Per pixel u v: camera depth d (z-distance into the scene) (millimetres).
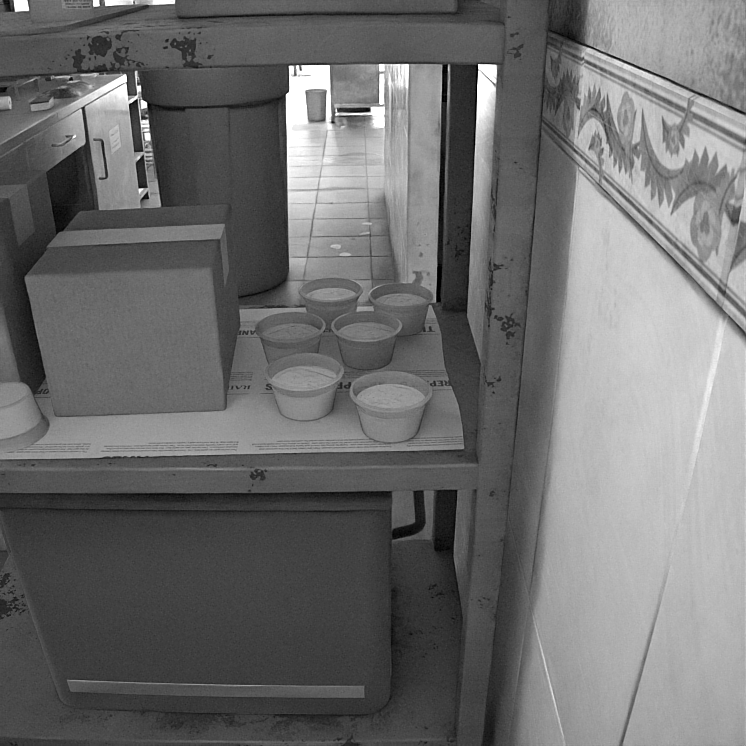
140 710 909
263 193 3246
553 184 620
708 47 328
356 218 4371
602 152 478
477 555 747
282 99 3175
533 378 710
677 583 377
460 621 1044
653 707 405
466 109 874
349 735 887
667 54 374
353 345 838
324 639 848
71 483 702
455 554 1333
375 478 705
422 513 903
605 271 491
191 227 807
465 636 802
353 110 7213
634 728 434
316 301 913
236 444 729
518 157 572
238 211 3213
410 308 895
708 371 343
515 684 799
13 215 754
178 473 699
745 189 296
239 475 701
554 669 630
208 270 709
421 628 1034
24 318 783
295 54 537
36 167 2546
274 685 884
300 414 757
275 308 997
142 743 877
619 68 439
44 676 954
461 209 929
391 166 3720
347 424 759
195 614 831
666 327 392
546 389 660
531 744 715
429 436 739
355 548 788
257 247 3324
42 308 714
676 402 380
